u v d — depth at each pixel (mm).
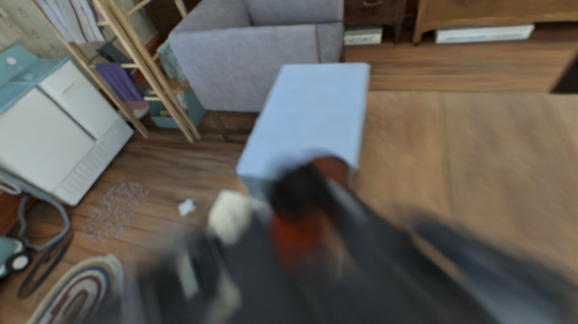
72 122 1576
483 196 459
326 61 1350
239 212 397
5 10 1556
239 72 1244
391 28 2238
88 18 1246
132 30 1270
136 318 72
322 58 1344
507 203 445
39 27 1717
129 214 1551
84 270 1374
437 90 1692
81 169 1651
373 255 73
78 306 68
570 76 684
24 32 1649
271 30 1057
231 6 1443
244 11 1518
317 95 529
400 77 1836
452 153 523
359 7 1929
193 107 1858
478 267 77
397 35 2011
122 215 1552
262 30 1068
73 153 1595
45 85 1432
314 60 1102
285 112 516
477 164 498
